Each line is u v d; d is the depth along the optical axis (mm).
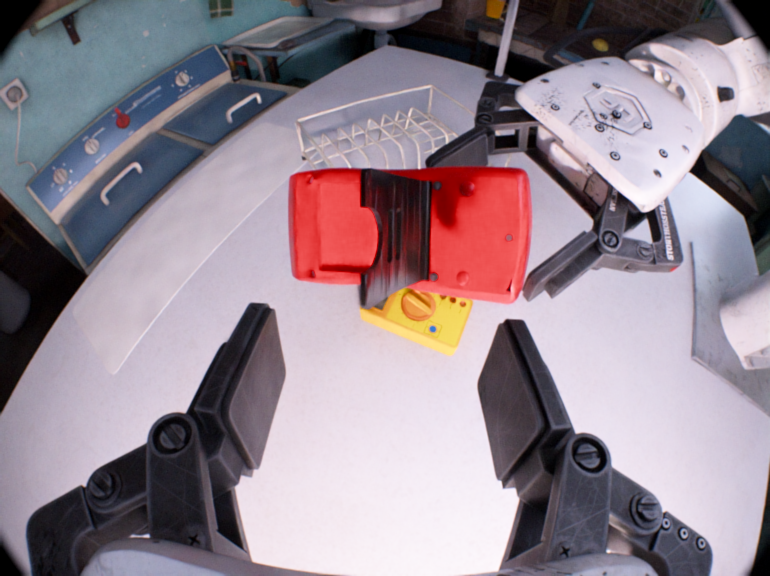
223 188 530
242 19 842
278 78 1179
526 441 65
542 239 477
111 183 577
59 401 333
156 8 557
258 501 303
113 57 551
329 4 985
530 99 143
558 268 130
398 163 555
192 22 694
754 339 324
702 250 474
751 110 109
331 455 332
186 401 353
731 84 103
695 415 331
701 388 350
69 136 569
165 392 357
